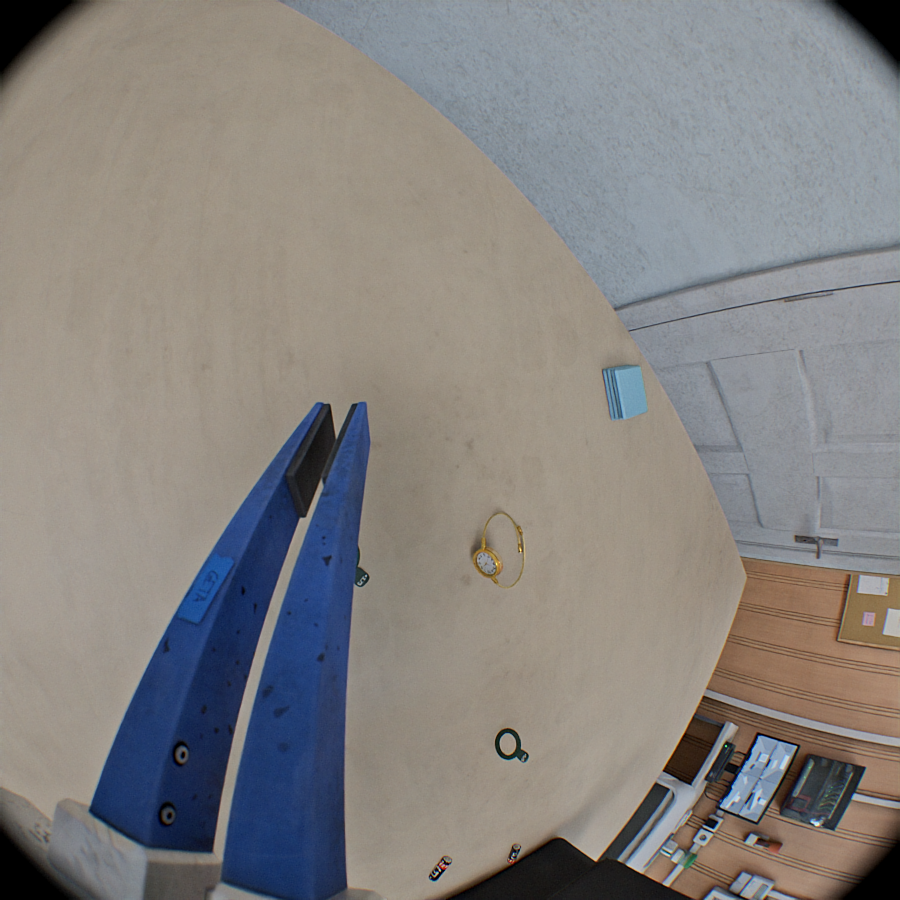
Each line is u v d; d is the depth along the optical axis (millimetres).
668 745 634
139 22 104
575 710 412
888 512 491
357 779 258
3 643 109
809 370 473
